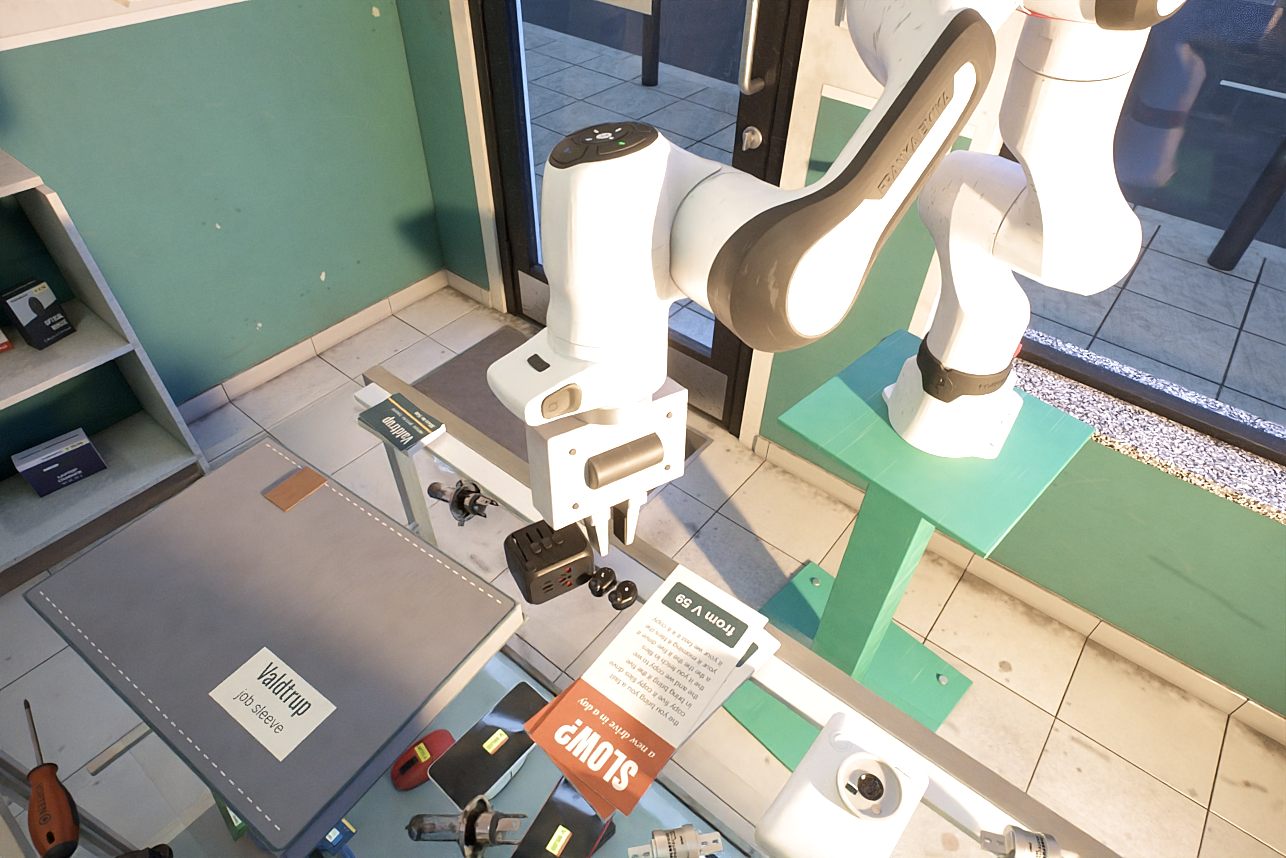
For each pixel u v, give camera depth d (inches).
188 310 80.10
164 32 67.01
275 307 88.15
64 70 62.62
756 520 77.93
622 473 22.68
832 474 79.41
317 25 77.34
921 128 18.13
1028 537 67.67
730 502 79.62
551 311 20.40
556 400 19.81
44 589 25.27
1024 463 41.20
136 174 70.35
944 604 71.22
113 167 68.61
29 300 62.96
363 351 96.28
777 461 83.27
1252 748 61.90
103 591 25.29
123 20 64.24
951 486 39.76
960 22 18.30
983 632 69.08
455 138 89.25
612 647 25.50
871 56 20.57
